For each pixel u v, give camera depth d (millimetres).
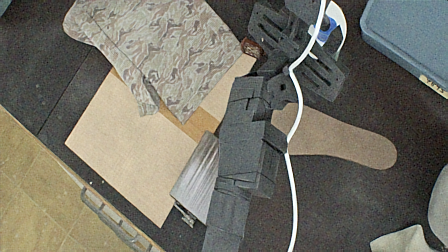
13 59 923
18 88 908
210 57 912
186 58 915
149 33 906
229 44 921
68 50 928
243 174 583
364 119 893
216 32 927
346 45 931
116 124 885
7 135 1809
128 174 861
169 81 899
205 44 922
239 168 589
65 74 915
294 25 638
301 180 863
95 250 1701
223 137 616
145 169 864
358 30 940
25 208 1737
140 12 921
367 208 850
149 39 903
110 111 892
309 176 865
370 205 851
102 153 871
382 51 915
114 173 862
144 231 840
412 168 869
